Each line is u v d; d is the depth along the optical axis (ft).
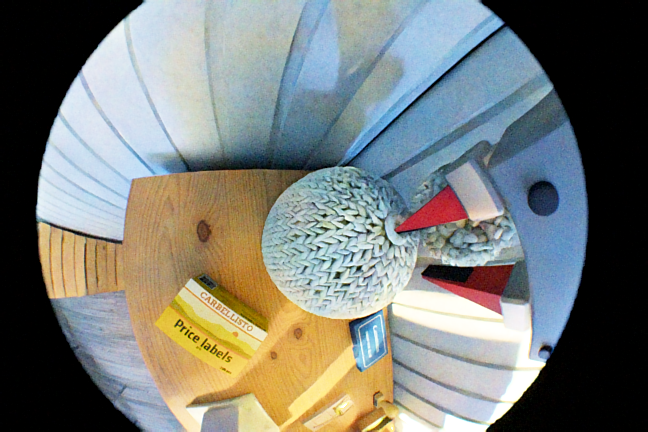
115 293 1.568
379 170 0.867
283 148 0.846
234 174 0.679
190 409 0.231
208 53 0.257
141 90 0.238
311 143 0.848
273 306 0.586
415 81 0.458
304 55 0.348
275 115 0.612
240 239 0.614
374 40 0.289
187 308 0.350
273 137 0.760
